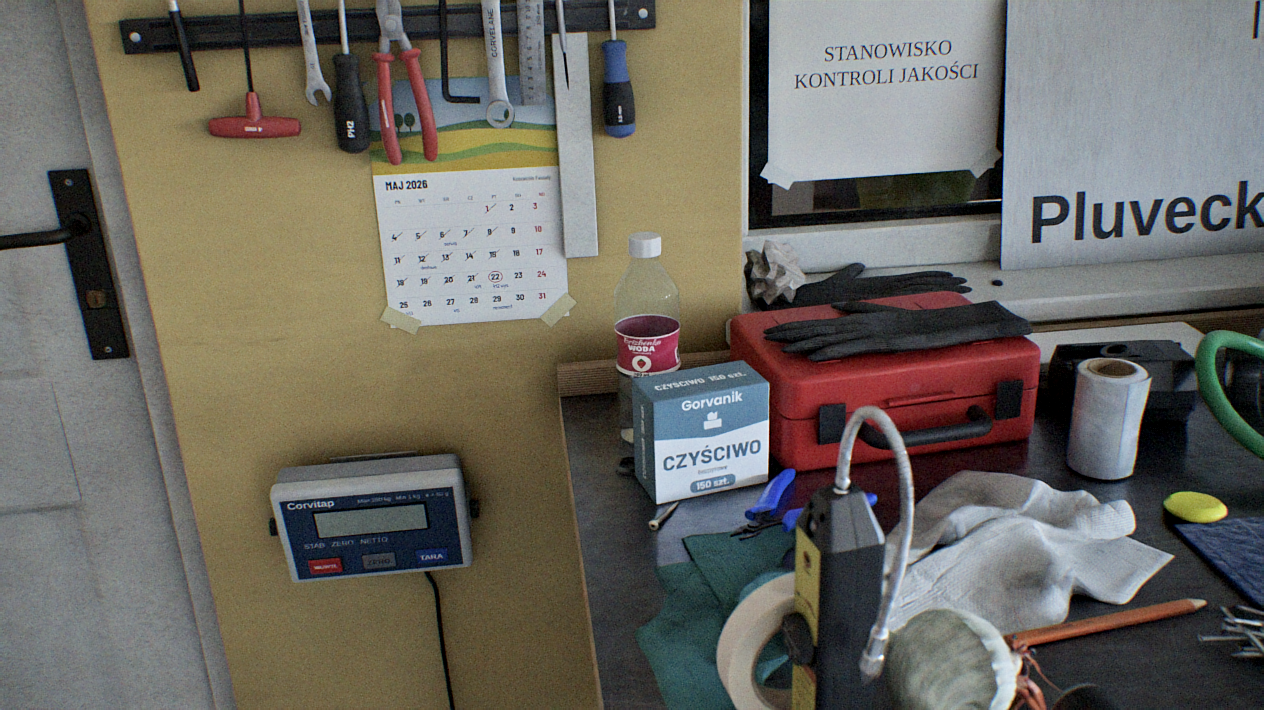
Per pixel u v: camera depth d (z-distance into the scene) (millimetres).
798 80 1357
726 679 718
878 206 2127
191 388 1242
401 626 1394
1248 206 1434
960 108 1396
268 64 1121
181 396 1244
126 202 1212
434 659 1419
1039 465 1075
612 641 844
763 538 968
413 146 1169
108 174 1199
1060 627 829
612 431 1175
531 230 1219
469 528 1331
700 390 1010
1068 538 903
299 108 1141
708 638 842
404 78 1142
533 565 1384
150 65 1108
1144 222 1421
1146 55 1371
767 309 1283
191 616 1455
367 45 1125
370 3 1111
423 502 1240
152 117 1127
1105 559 921
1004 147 1377
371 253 1208
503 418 1302
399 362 1260
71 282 1270
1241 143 1411
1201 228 1432
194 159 1147
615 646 839
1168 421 1145
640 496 1046
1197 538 939
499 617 1407
